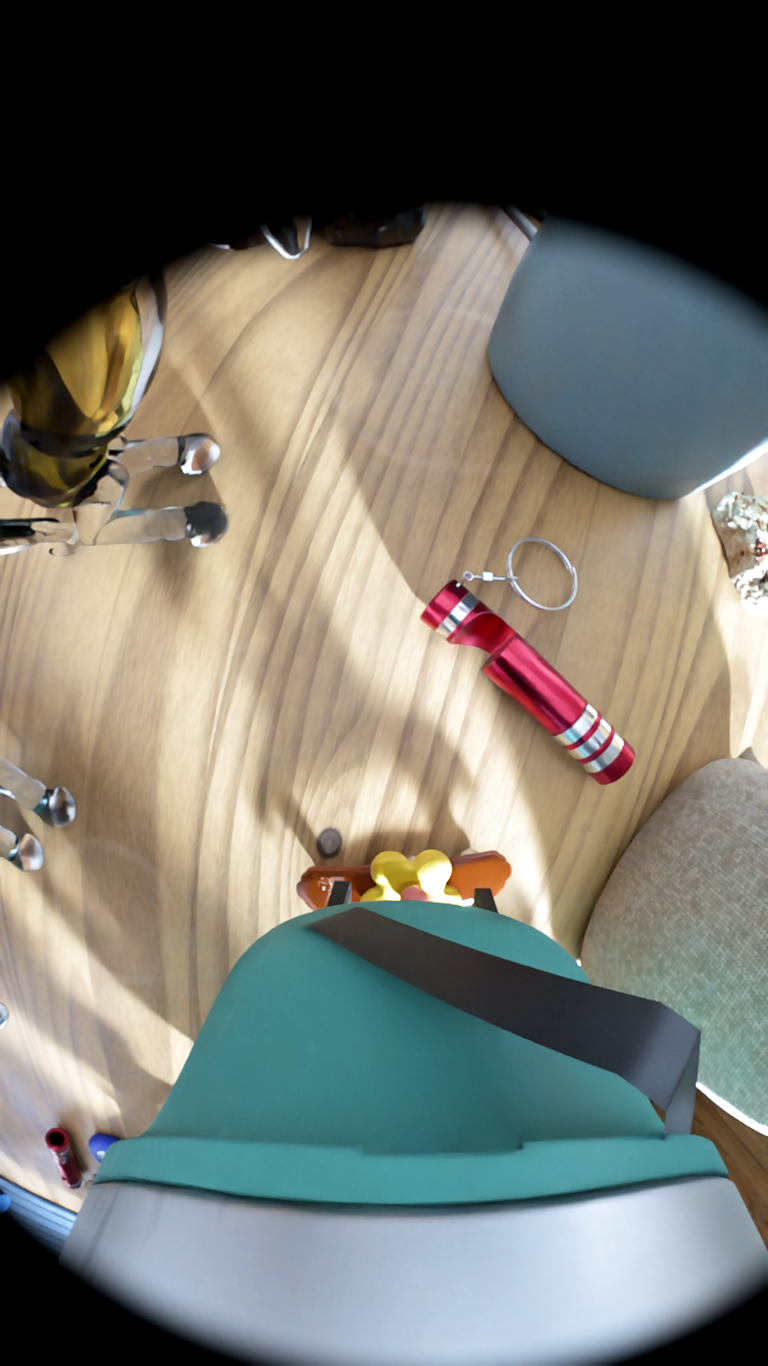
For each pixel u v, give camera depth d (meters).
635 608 0.116
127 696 0.099
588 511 0.107
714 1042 0.069
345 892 0.094
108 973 0.117
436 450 0.096
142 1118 0.136
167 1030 0.126
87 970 0.115
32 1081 0.123
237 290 0.066
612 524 0.109
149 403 0.075
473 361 0.088
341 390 0.086
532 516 0.105
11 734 0.093
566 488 0.104
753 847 0.081
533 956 0.059
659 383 0.056
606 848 0.134
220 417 0.083
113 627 0.094
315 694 0.109
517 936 0.063
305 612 0.103
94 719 0.099
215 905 0.118
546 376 0.072
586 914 0.139
